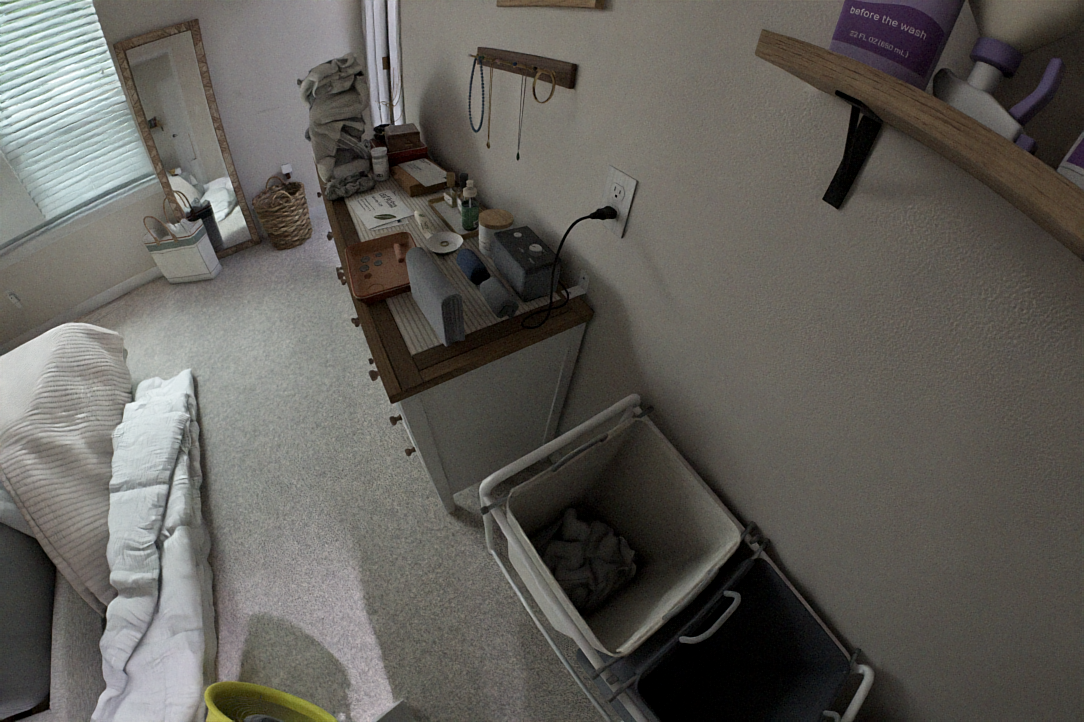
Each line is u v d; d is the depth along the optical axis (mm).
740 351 487
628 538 895
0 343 959
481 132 901
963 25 118
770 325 430
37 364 656
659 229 540
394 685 725
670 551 738
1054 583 123
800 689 391
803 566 468
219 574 806
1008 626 159
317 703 632
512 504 600
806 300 373
